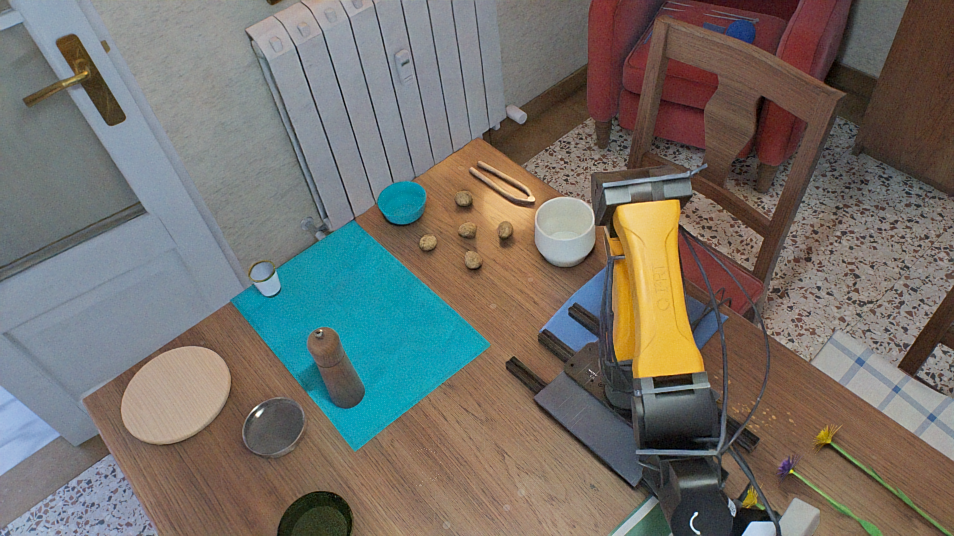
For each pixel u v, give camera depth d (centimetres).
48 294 168.6
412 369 119.2
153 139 158.9
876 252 217.4
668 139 236.2
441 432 111.6
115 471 198.2
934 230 220.3
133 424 116.9
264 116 193.8
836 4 200.0
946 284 207.8
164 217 172.8
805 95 132.4
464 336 122.3
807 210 230.5
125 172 160.6
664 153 253.5
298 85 183.6
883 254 216.7
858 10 245.6
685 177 75.6
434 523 102.8
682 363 72.5
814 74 196.9
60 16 133.8
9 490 197.9
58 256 165.4
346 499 106.5
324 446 112.2
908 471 100.4
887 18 239.6
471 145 152.6
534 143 263.9
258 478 110.0
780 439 105.2
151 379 122.1
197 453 113.8
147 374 122.8
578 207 129.3
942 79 203.6
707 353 115.4
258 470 110.9
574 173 252.0
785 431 105.9
